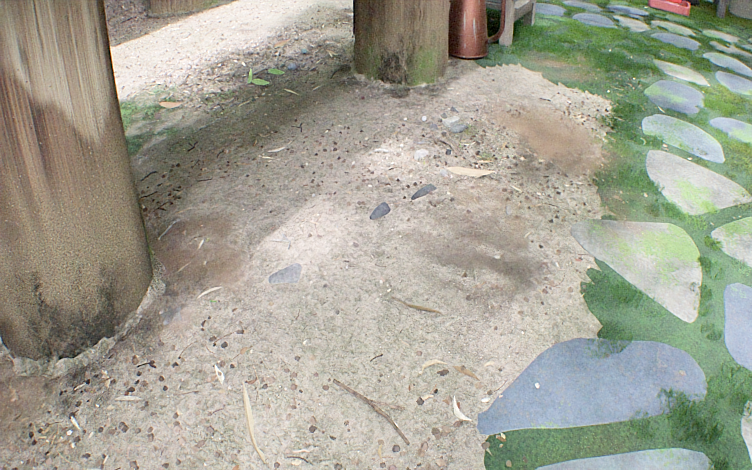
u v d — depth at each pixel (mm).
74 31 522
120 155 632
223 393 598
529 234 854
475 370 628
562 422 559
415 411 581
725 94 1437
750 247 814
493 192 961
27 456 505
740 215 899
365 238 854
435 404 588
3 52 455
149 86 1474
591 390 593
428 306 720
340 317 704
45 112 509
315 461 530
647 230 856
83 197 578
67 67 523
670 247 816
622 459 516
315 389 607
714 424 538
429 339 670
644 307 705
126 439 535
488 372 625
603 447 530
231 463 523
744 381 582
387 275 774
